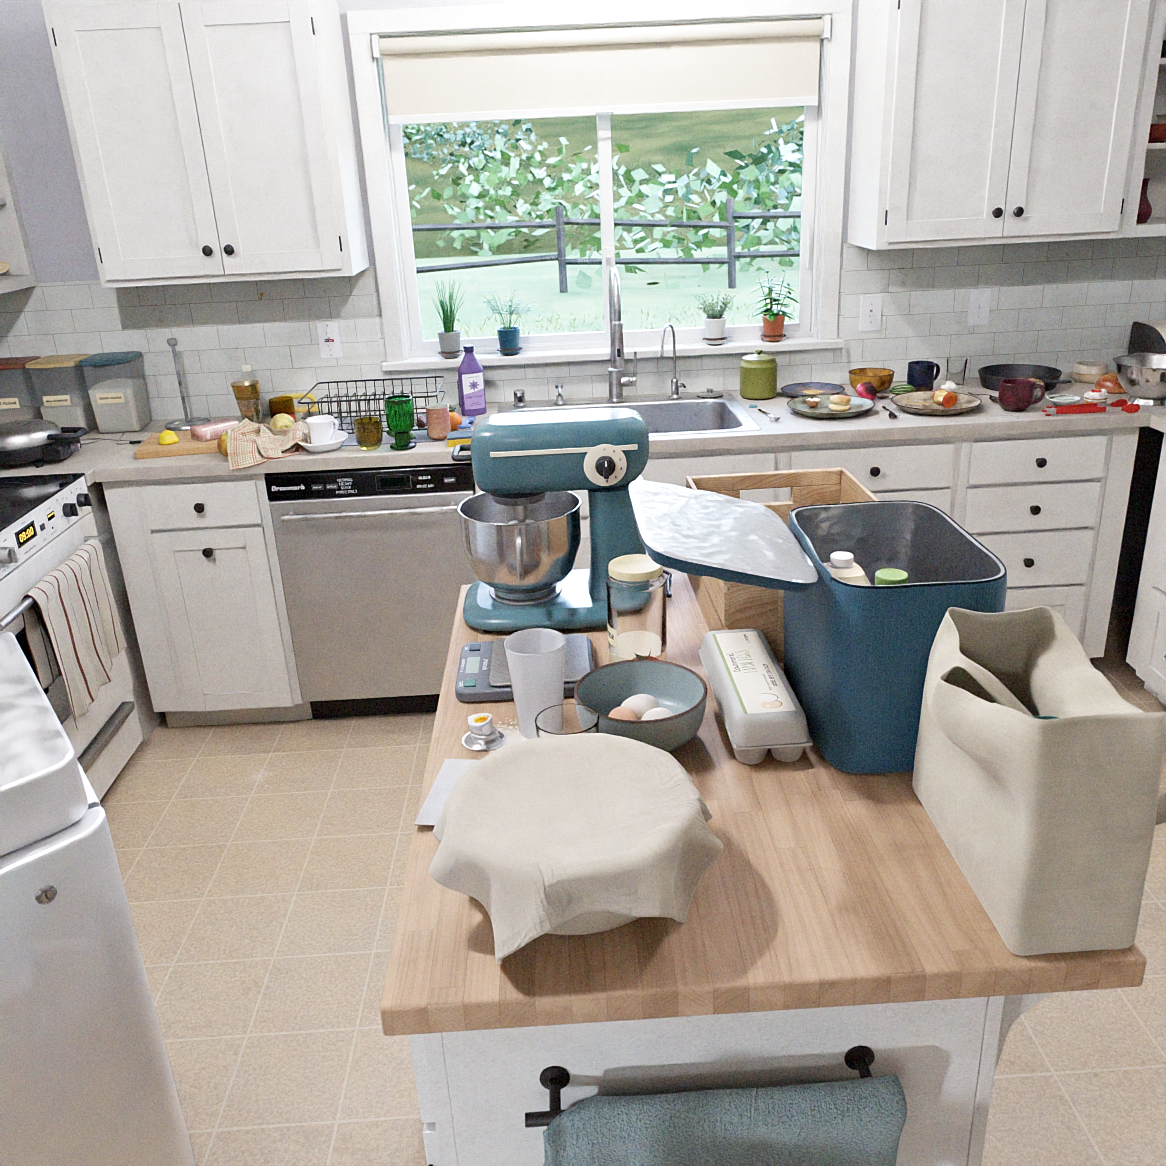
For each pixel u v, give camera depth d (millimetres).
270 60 2874
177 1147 1578
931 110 2993
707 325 3489
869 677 1279
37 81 3156
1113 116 3020
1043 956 1031
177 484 3019
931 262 3460
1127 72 2970
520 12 3126
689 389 3585
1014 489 3121
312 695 3278
